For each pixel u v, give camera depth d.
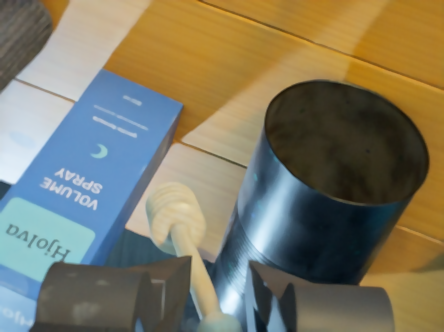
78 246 0.450
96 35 0.535
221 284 0.539
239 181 0.585
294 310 0.153
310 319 0.150
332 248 0.454
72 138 0.503
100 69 0.552
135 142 0.514
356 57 0.481
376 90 0.490
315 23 0.472
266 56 0.500
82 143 0.502
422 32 0.452
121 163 0.499
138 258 2.030
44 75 0.578
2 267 0.429
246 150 0.561
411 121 0.479
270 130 0.497
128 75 0.550
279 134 0.511
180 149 0.583
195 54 0.518
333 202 0.425
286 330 0.160
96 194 0.478
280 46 0.491
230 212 0.612
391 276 0.600
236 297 0.524
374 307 0.152
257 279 0.203
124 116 0.527
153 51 0.528
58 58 0.561
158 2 0.499
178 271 0.202
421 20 0.447
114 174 0.492
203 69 0.524
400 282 0.601
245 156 0.565
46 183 0.474
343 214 0.431
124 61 0.543
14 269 0.430
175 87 0.543
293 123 0.510
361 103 0.498
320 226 0.441
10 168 0.667
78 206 0.468
